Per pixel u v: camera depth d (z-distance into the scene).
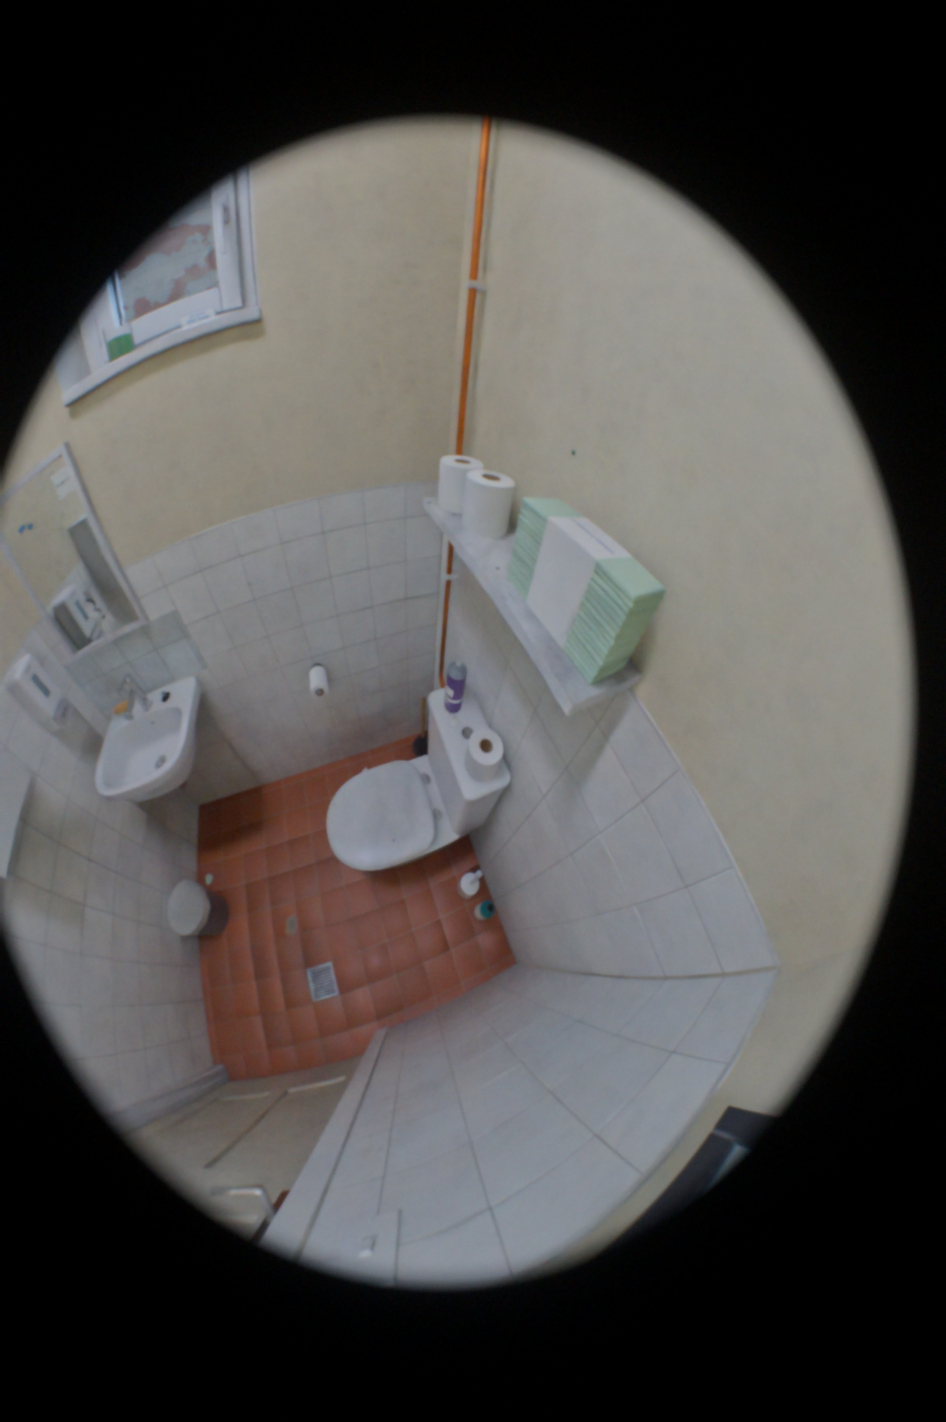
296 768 1.618
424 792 1.196
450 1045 0.631
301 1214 0.128
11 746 0.319
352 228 0.318
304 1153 0.316
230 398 0.482
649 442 0.275
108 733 0.742
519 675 0.747
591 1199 0.099
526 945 1.037
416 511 0.931
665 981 0.368
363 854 1.034
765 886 0.214
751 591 0.210
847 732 0.123
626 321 0.223
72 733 0.596
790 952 0.165
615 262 0.186
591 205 0.155
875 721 0.093
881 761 0.086
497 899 1.292
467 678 1.107
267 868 1.336
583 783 0.575
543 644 0.400
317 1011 1.004
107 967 0.480
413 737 1.870
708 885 0.300
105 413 0.312
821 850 0.146
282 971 1.075
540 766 0.732
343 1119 0.363
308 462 0.690
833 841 0.133
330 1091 0.641
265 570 0.839
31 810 0.362
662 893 0.389
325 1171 0.214
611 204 0.135
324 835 1.480
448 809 1.123
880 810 0.084
